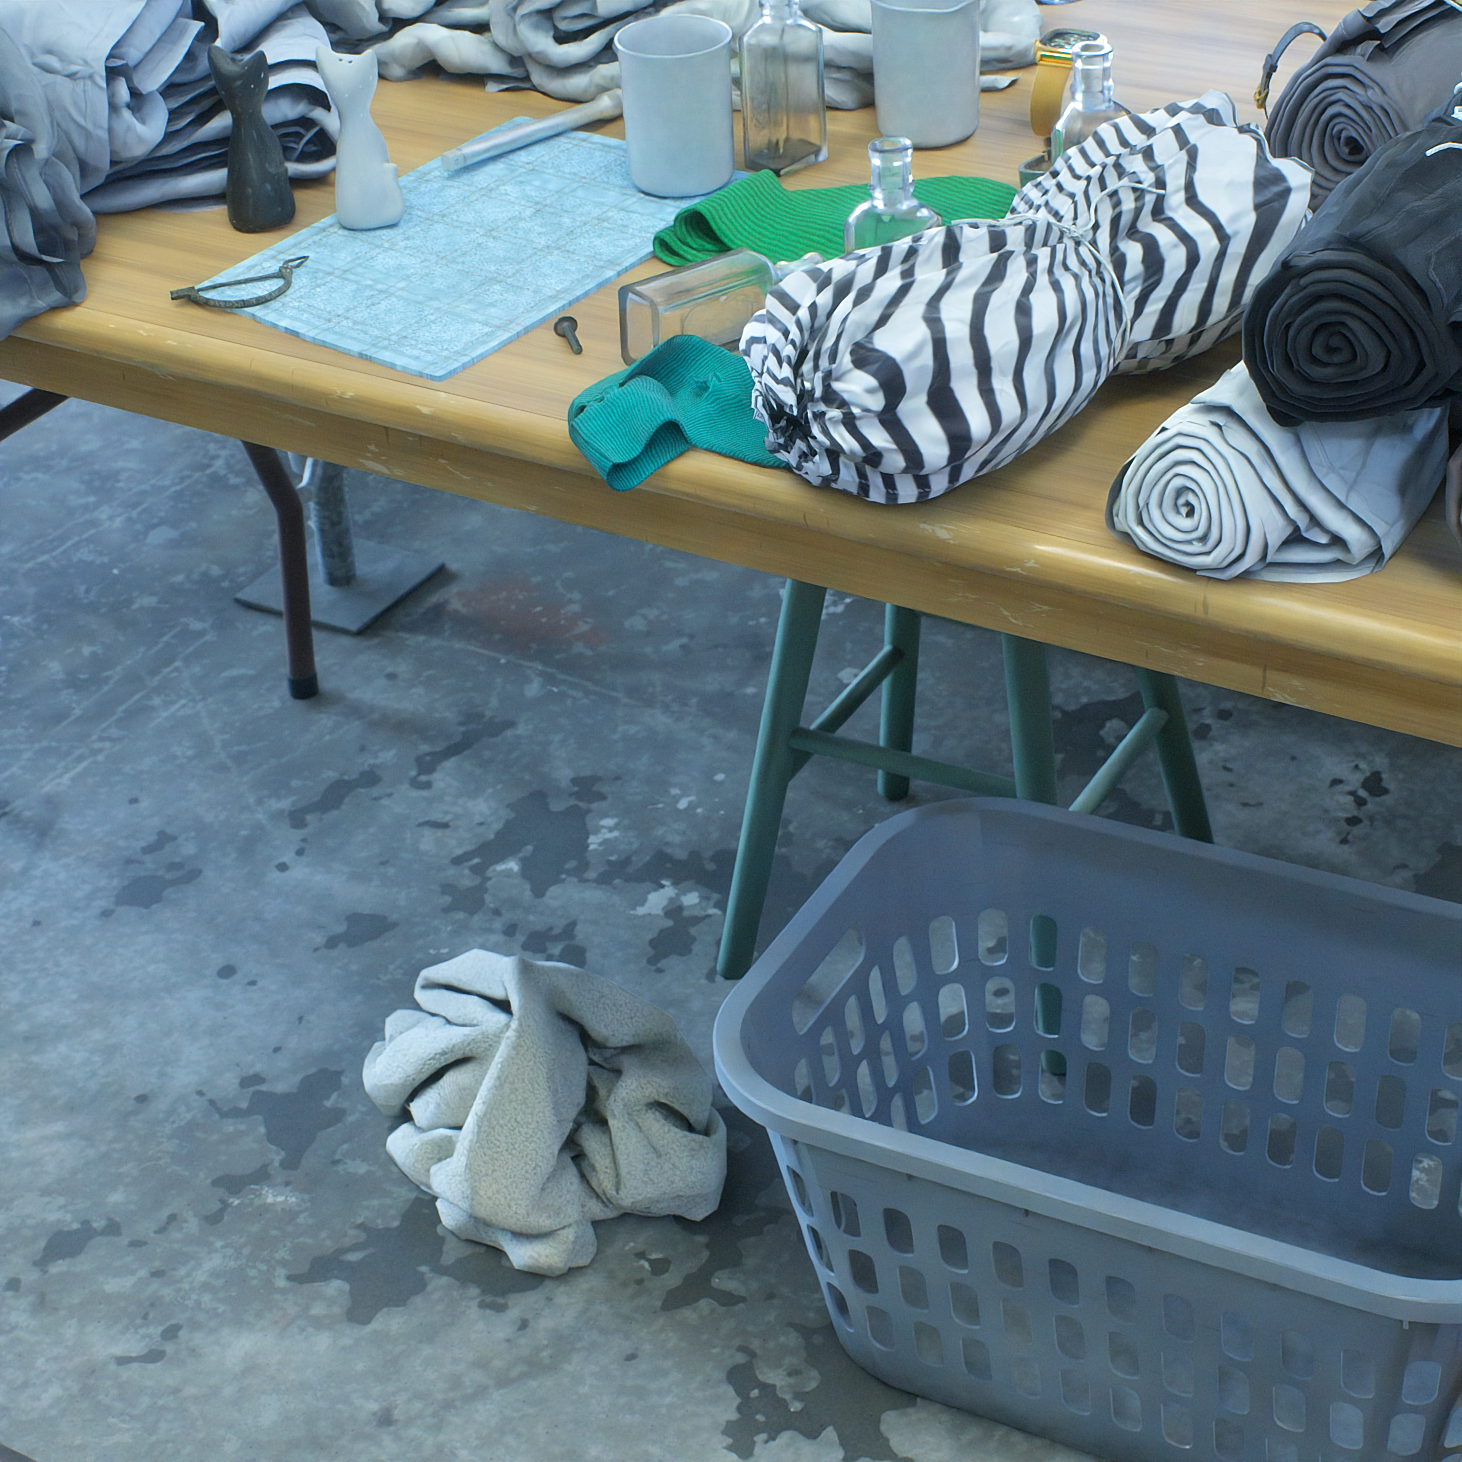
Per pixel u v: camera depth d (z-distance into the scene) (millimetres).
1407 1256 2290
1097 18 2247
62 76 1976
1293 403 1538
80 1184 2439
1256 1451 2061
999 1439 2166
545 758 2902
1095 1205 1956
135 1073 2549
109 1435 2214
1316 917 2230
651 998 2596
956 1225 2057
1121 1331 2047
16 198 1903
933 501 1675
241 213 2003
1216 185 1733
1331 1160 2386
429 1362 2257
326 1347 2276
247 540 3274
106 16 1985
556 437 1769
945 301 1622
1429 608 1559
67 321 1930
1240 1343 2225
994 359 1613
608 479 1727
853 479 1640
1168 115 1774
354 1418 2215
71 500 3366
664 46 2019
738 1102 2075
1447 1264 2280
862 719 2929
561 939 2670
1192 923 2280
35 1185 2441
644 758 2894
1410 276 1486
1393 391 1513
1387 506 1597
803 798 2826
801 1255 2330
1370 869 2692
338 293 1920
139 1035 2590
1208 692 2937
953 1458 2154
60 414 3537
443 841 2800
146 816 2857
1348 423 1591
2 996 2644
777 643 2465
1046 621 1702
